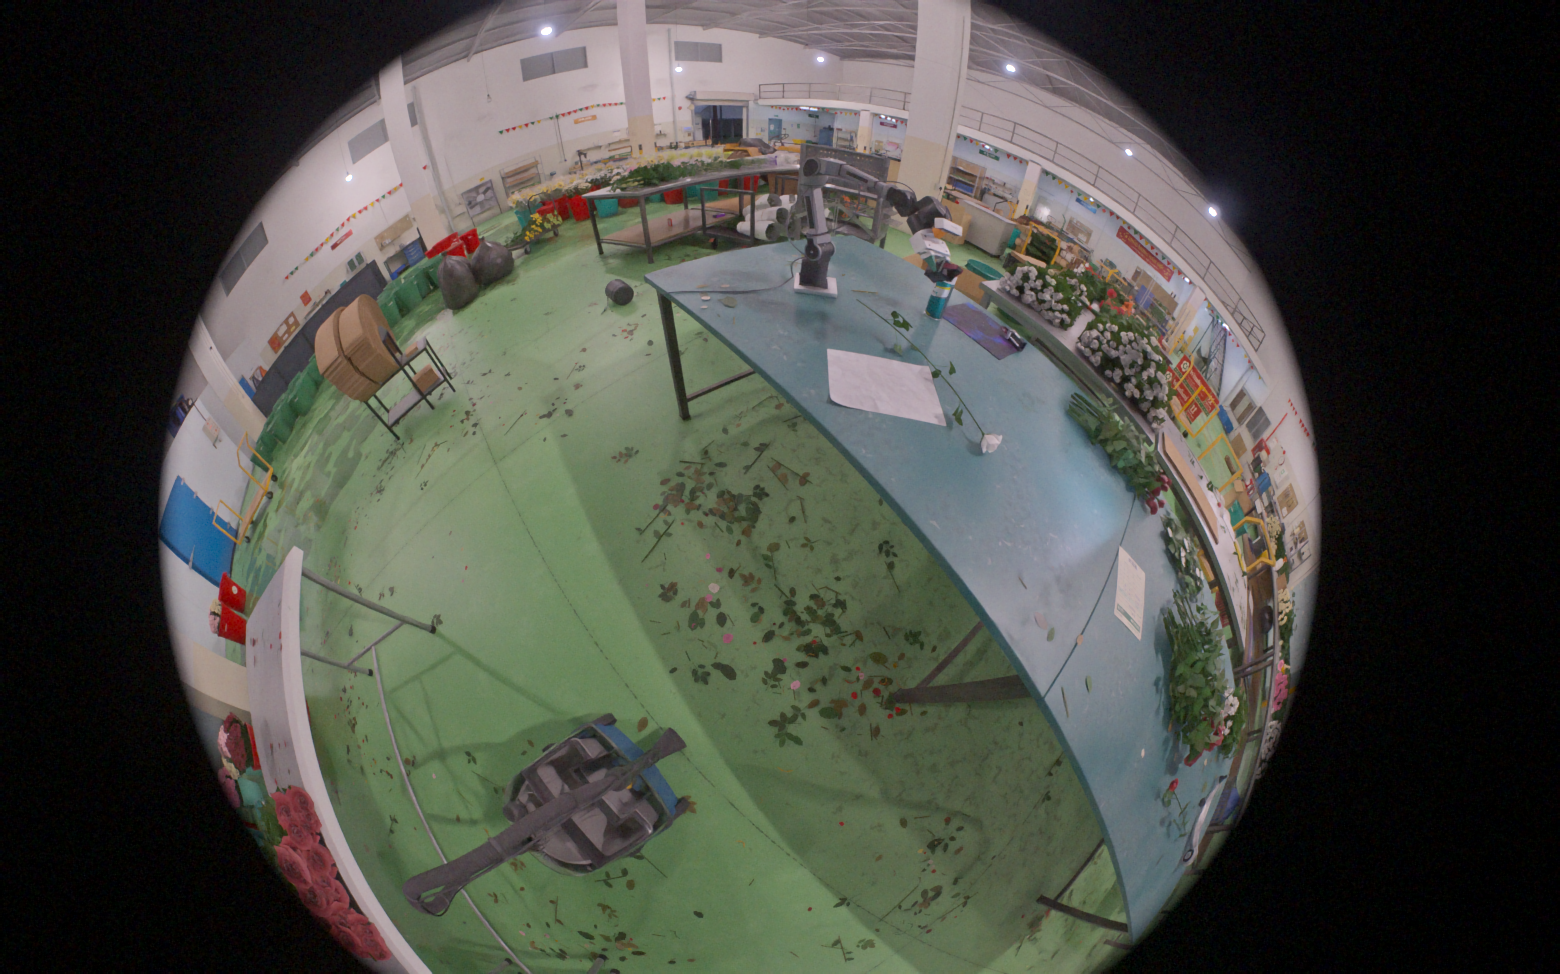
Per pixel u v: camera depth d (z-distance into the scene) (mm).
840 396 727
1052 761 907
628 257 2885
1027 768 920
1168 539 550
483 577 1347
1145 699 367
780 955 619
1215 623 285
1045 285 974
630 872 819
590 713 1112
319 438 2037
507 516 1490
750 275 1020
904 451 659
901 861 814
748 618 1284
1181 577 469
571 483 1567
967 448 668
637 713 1121
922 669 1172
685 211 3218
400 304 3311
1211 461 1928
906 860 813
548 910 669
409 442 1783
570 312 2358
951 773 969
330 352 858
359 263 4089
